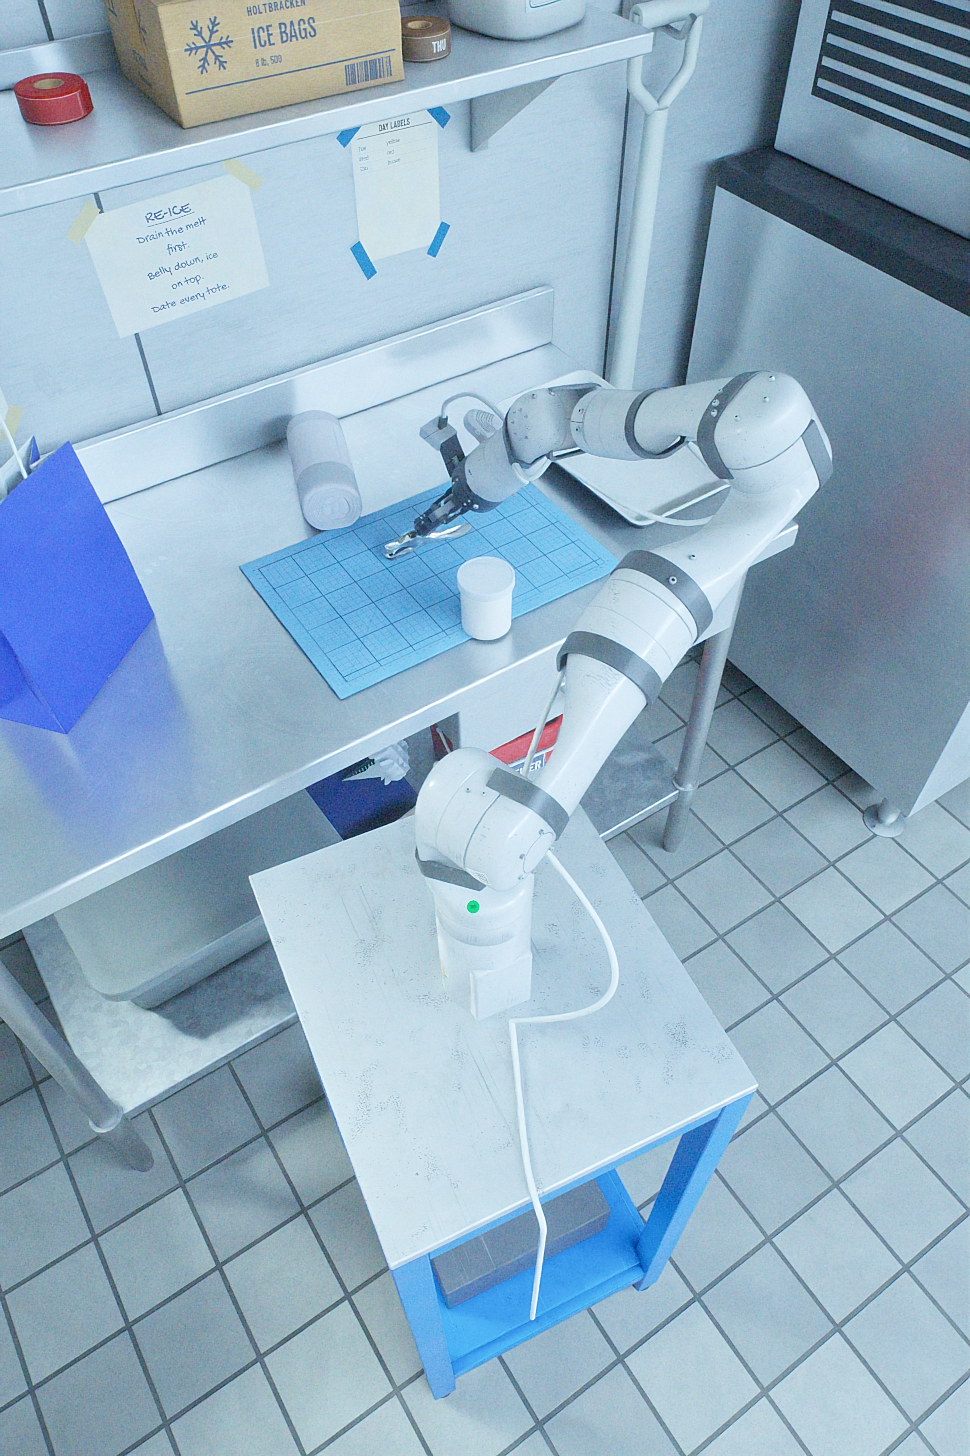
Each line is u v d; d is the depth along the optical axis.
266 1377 1.570
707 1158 1.132
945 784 2.044
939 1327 1.606
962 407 1.540
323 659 1.320
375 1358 1.585
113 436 1.478
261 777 1.204
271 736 1.244
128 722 1.260
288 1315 1.624
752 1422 1.529
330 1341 1.600
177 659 1.329
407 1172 0.943
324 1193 1.741
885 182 1.597
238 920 1.643
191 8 1.001
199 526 1.502
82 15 1.154
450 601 1.388
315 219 1.460
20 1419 1.538
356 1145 0.958
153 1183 1.754
